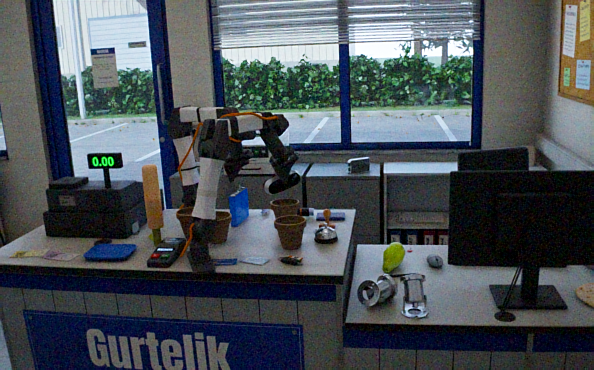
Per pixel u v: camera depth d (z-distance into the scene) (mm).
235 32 3783
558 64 3206
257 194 3550
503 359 1699
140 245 1986
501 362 1703
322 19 3667
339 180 3441
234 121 1804
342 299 1756
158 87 4004
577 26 2808
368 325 1708
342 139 3888
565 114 3099
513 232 1744
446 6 3520
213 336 1839
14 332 1982
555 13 3225
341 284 1665
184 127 2192
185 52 3845
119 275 1782
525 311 1713
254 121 1882
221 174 3623
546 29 3430
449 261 1832
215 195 1781
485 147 3685
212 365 1870
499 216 1739
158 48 3930
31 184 4314
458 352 1717
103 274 1791
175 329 1857
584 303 1736
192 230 1767
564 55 3048
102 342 1921
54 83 4127
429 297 1852
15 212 4406
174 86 3921
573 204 1718
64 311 1917
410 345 1735
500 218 1740
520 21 3445
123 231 2057
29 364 2010
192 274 1737
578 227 1733
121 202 2050
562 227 1714
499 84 3567
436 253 2237
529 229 1724
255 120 1884
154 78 3991
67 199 2082
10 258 1898
